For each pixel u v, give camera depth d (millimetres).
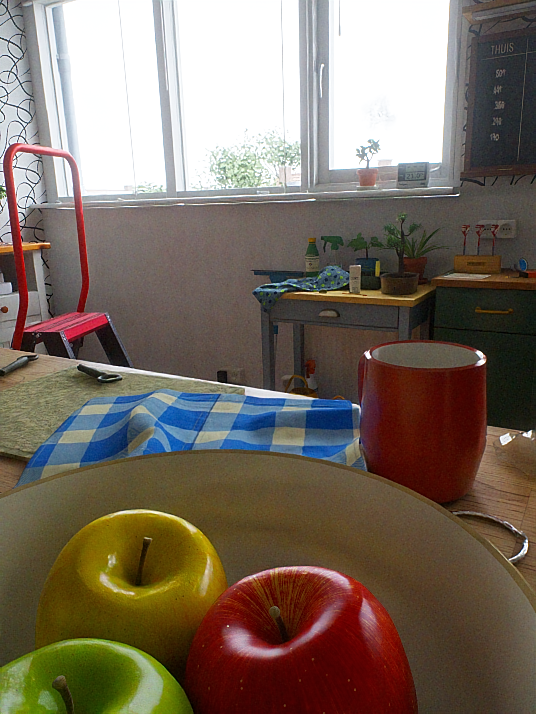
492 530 333
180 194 2791
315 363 2432
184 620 189
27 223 3189
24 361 716
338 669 151
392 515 242
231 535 278
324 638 156
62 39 3116
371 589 242
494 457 426
